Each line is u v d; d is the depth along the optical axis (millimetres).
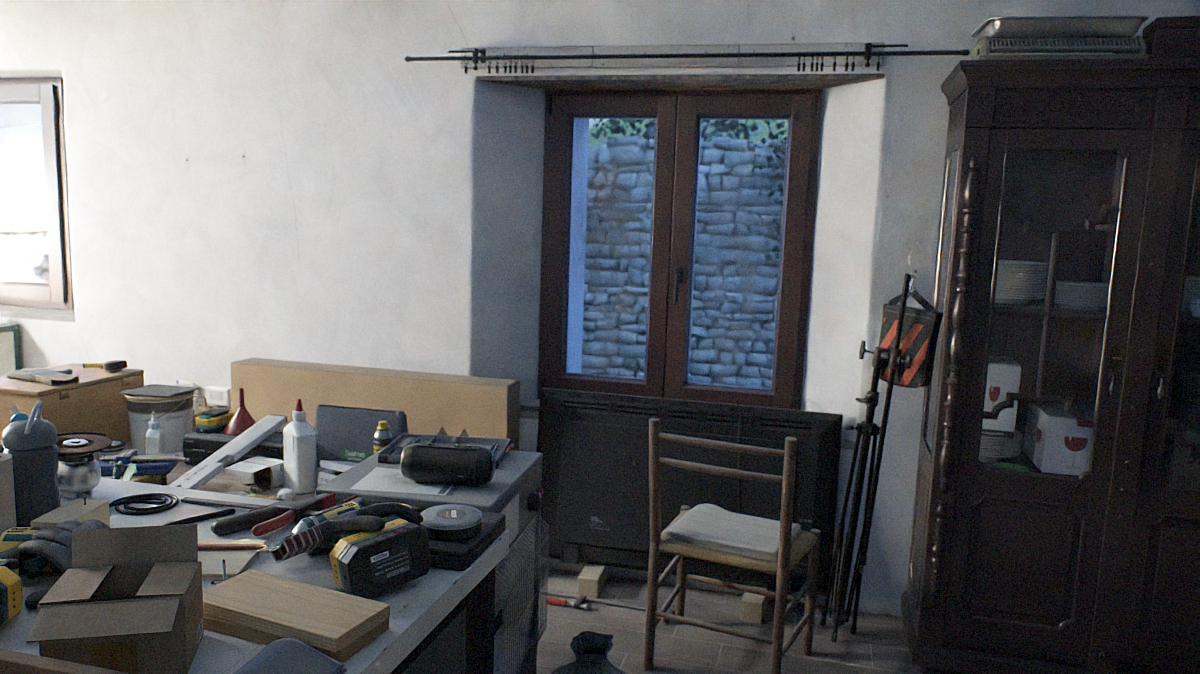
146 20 3930
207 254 3997
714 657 3039
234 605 1109
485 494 1986
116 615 957
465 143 3610
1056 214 3065
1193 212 2592
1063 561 2810
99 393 2756
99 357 4227
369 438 2628
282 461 2491
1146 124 2588
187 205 3990
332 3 3684
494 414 3540
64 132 4337
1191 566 2716
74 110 4087
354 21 3667
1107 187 3014
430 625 1212
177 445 2774
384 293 3793
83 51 4032
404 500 1945
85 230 4149
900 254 3238
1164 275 2632
